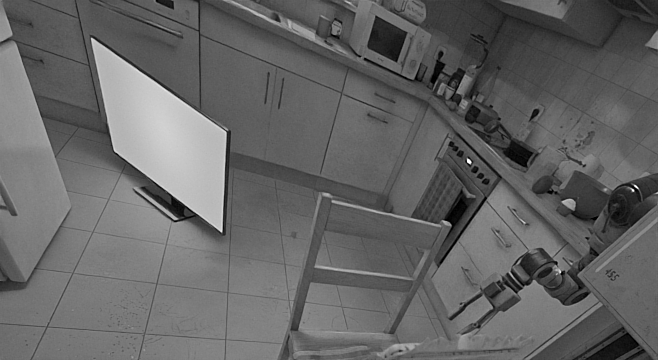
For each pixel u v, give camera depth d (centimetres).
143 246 163.7
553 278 86.9
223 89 201.5
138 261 156.4
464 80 224.4
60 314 126.0
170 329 139.2
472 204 180.0
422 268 100.1
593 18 164.1
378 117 229.9
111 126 181.0
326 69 202.7
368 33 204.3
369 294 206.8
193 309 150.1
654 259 65.2
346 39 233.6
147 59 183.4
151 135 167.7
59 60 178.4
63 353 117.2
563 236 128.9
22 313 121.0
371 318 192.4
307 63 198.7
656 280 64.7
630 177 159.2
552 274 84.7
